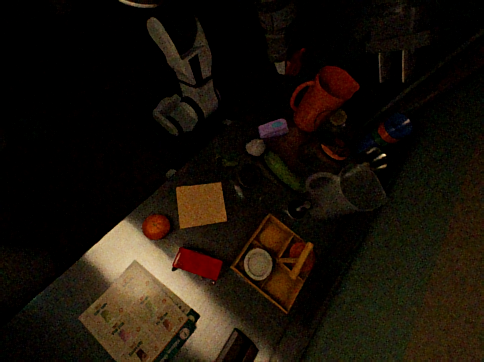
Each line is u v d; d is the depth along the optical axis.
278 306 0.538
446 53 1.246
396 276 0.421
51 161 1.414
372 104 1.982
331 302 0.522
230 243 0.604
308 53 1.880
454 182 0.473
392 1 0.377
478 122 0.553
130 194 1.446
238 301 0.559
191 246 0.580
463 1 1.250
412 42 0.380
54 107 1.538
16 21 1.707
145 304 0.513
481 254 0.323
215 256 0.584
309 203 0.611
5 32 1.656
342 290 0.521
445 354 0.274
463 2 1.252
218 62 1.994
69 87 1.612
